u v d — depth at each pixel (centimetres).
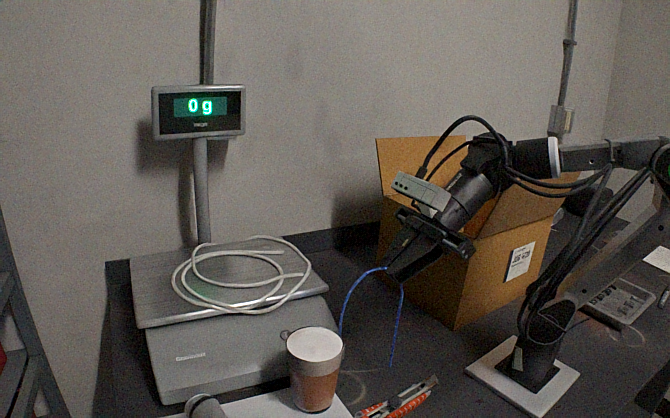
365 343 68.8
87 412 86.3
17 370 66.4
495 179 53.8
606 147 44.1
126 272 79.2
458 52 106.3
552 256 106.3
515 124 128.3
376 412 52.4
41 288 72.4
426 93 105.6
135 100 71.7
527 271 83.2
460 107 113.3
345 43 89.5
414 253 51.1
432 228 51.2
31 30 57.4
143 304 56.8
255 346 57.4
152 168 77.9
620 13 144.3
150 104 73.5
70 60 62.6
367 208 108.7
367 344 68.6
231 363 54.4
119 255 79.8
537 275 87.3
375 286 87.9
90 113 67.9
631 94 147.2
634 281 91.9
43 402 79.5
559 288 54.1
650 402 124.4
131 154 74.8
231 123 73.7
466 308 72.8
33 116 62.3
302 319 62.8
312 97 90.3
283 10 79.9
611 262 46.6
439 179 95.0
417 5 95.0
